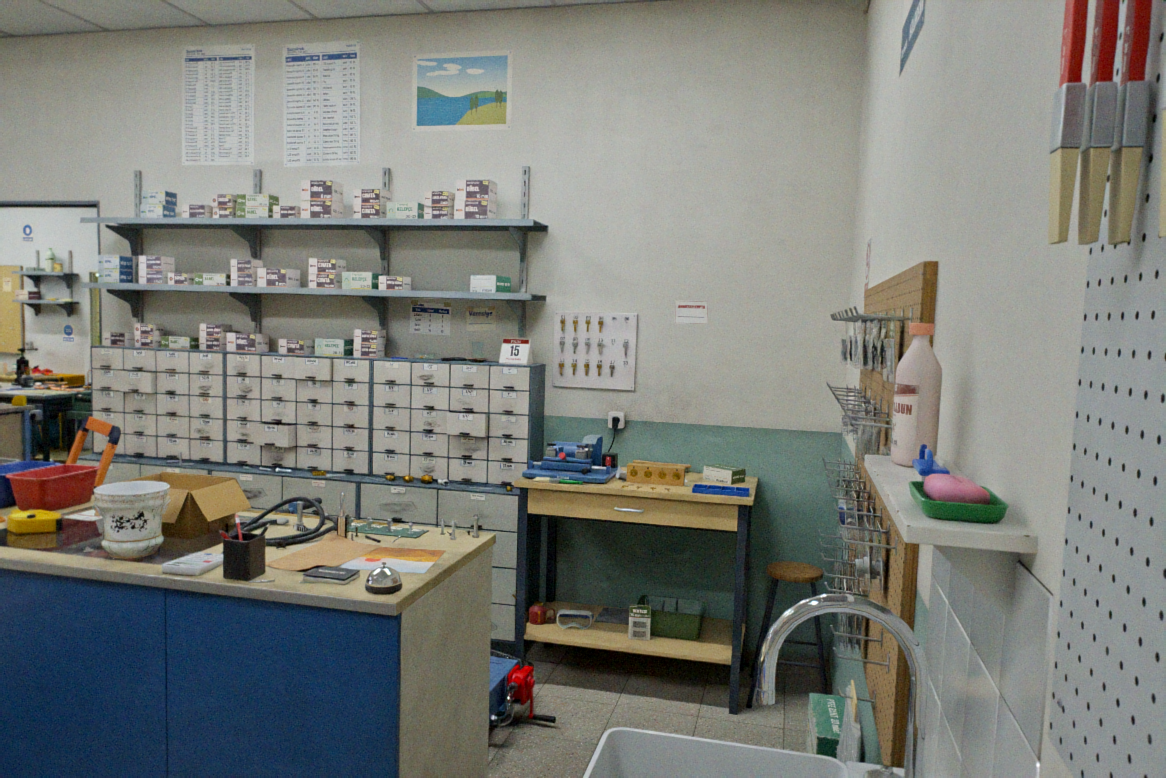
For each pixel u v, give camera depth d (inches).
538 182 153.65
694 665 151.67
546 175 153.20
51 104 176.61
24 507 99.83
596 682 143.12
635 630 139.76
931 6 66.44
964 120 50.40
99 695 81.42
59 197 177.95
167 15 161.76
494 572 147.41
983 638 38.64
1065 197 22.00
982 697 38.27
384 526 98.23
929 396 45.93
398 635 73.65
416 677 77.73
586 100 150.44
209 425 163.74
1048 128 33.12
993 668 36.60
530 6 151.04
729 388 148.55
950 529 32.32
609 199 150.87
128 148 173.12
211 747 78.88
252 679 77.25
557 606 154.81
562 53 150.78
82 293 354.36
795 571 136.73
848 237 141.97
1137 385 21.68
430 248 159.51
